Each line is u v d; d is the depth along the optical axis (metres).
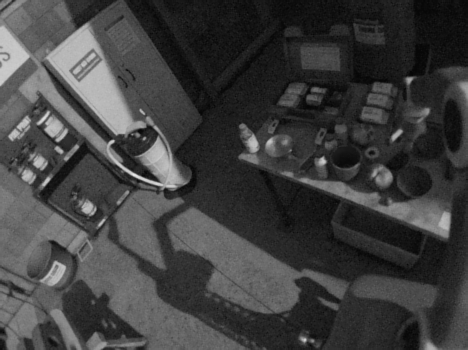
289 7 3.841
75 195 2.313
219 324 1.391
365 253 1.251
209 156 2.411
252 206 1.844
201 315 1.479
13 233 2.129
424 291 0.352
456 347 0.178
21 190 2.106
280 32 3.371
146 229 2.192
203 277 1.656
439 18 2.023
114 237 2.315
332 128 0.974
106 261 2.162
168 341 1.444
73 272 2.227
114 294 1.883
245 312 1.373
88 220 2.436
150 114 2.378
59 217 2.427
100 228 2.497
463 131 0.182
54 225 2.407
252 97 2.681
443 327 0.190
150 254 1.993
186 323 1.483
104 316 1.778
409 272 1.053
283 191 1.797
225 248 1.727
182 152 2.644
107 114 2.104
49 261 2.034
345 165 0.871
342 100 0.995
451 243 0.219
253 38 3.540
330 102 1.051
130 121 2.264
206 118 2.829
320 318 1.156
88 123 2.398
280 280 1.406
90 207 2.400
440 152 0.679
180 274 1.750
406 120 0.545
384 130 0.877
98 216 2.476
